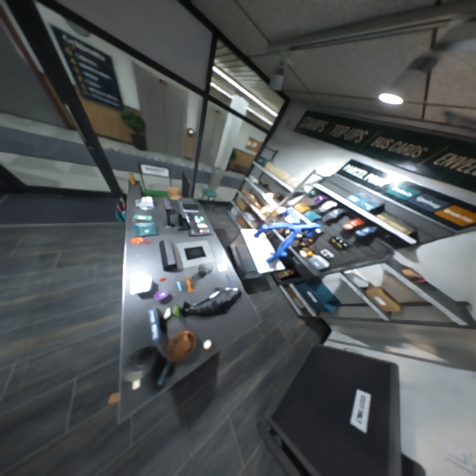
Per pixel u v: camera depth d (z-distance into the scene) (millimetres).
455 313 806
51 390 805
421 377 919
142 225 1046
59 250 1355
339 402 883
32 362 849
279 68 948
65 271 1248
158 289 758
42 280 1145
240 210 2672
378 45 643
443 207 944
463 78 605
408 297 1172
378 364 1005
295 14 691
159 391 503
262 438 928
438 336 1069
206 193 2393
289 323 1702
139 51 1077
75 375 872
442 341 1056
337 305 1566
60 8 839
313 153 1646
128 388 483
